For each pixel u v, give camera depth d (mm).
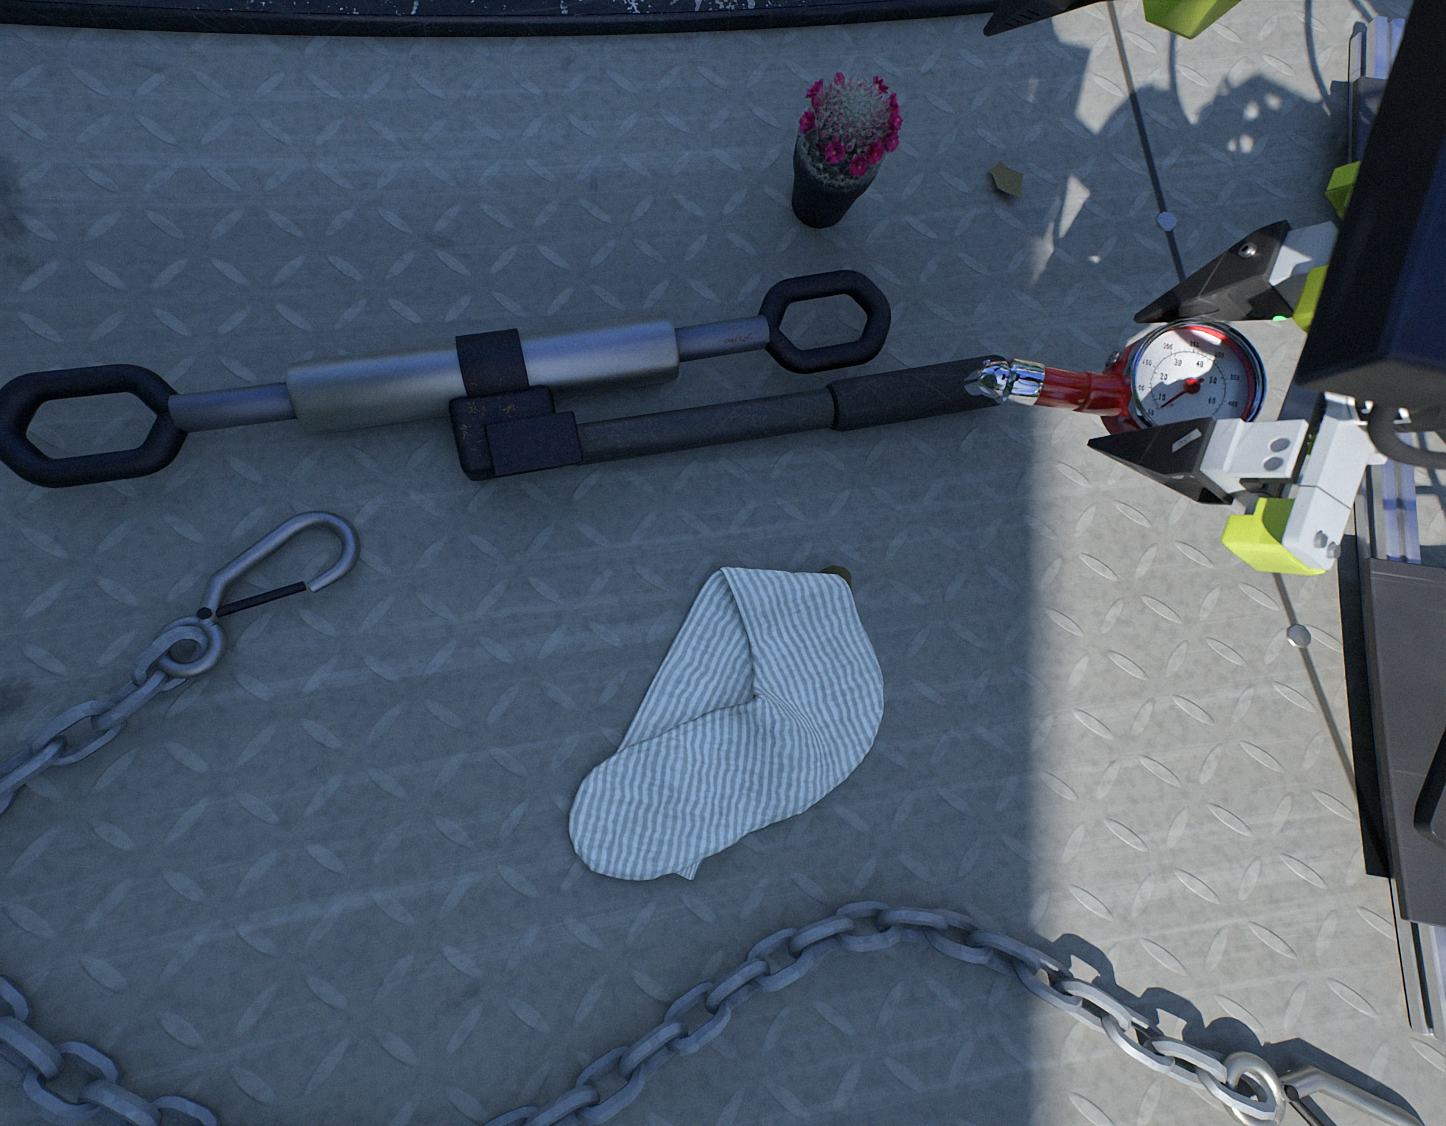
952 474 535
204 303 505
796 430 510
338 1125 418
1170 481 372
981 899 475
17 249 500
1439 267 197
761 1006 449
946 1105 449
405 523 488
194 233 515
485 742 464
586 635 484
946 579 518
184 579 467
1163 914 485
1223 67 632
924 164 588
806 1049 447
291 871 439
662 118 572
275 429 492
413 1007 431
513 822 456
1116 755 504
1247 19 644
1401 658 509
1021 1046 460
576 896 451
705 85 582
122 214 512
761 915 459
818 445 530
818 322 550
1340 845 506
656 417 491
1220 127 620
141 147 523
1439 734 501
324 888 439
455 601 480
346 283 518
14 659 450
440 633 475
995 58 614
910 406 512
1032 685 508
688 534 506
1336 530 326
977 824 485
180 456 483
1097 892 484
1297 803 509
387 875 444
